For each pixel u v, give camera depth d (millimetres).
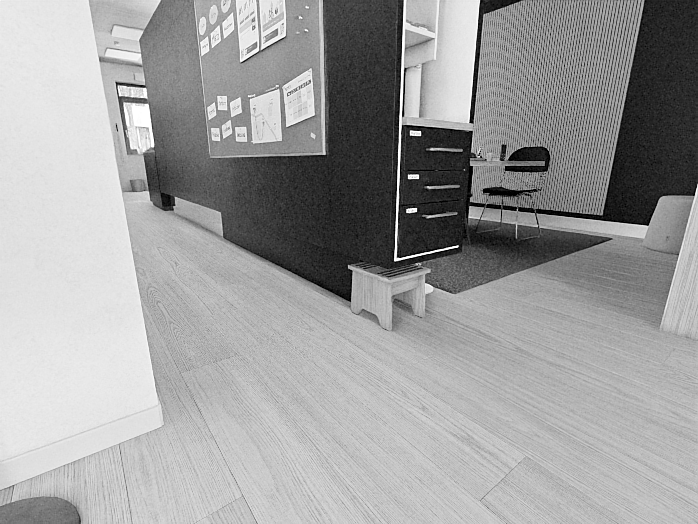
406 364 1328
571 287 2159
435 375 1260
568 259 2787
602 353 1410
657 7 3134
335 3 1470
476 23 1477
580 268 2550
